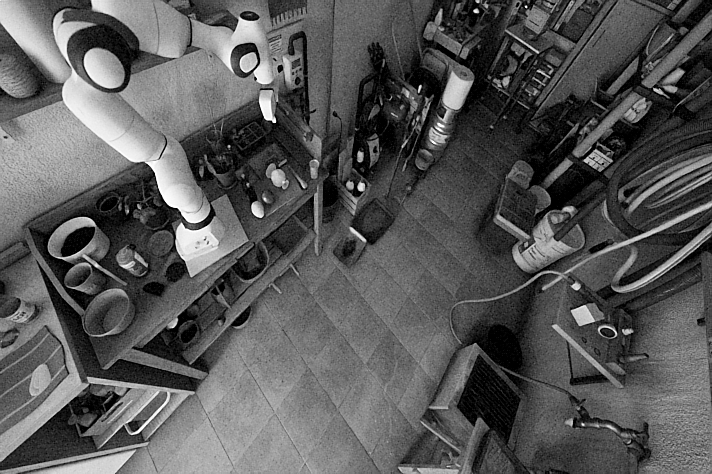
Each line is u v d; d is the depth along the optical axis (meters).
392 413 1.642
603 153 2.100
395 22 2.124
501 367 1.552
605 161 2.073
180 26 0.634
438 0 2.480
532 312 2.045
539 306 2.006
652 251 1.339
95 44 0.498
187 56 1.044
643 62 1.930
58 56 0.686
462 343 1.849
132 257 0.920
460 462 0.985
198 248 1.032
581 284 1.265
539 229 2.075
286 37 1.346
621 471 0.891
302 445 1.500
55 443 0.941
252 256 1.622
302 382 1.654
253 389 1.599
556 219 1.973
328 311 1.897
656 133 1.792
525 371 1.684
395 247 2.247
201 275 1.029
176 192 0.763
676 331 1.004
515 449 1.371
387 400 1.672
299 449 1.489
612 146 2.178
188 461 1.399
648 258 1.334
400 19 2.162
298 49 1.450
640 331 1.137
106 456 1.147
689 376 0.880
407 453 1.551
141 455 1.385
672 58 1.590
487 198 2.696
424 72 2.358
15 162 0.819
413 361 1.810
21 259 0.927
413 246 2.278
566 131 2.971
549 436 1.233
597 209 2.106
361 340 1.830
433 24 2.501
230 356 1.669
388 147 2.846
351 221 2.316
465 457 0.956
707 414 0.782
